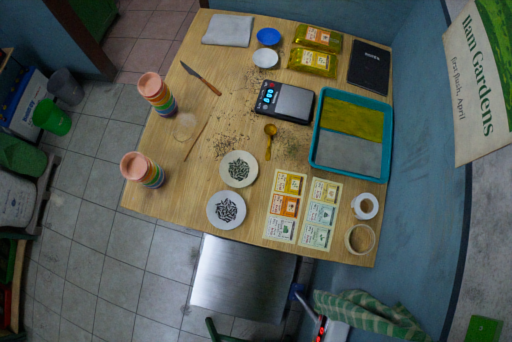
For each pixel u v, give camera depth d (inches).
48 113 63.40
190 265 59.33
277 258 55.93
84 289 57.23
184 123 31.97
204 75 33.59
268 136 30.97
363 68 33.35
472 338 9.54
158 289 57.84
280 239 28.62
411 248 21.16
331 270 44.02
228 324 55.94
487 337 8.47
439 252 16.77
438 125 20.61
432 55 22.50
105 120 68.41
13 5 36.09
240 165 30.34
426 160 22.00
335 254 28.18
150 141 31.47
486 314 9.81
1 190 44.92
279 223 29.00
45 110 61.82
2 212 45.60
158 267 59.14
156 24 76.71
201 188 30.06
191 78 33.52
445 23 19.56
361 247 28.30
